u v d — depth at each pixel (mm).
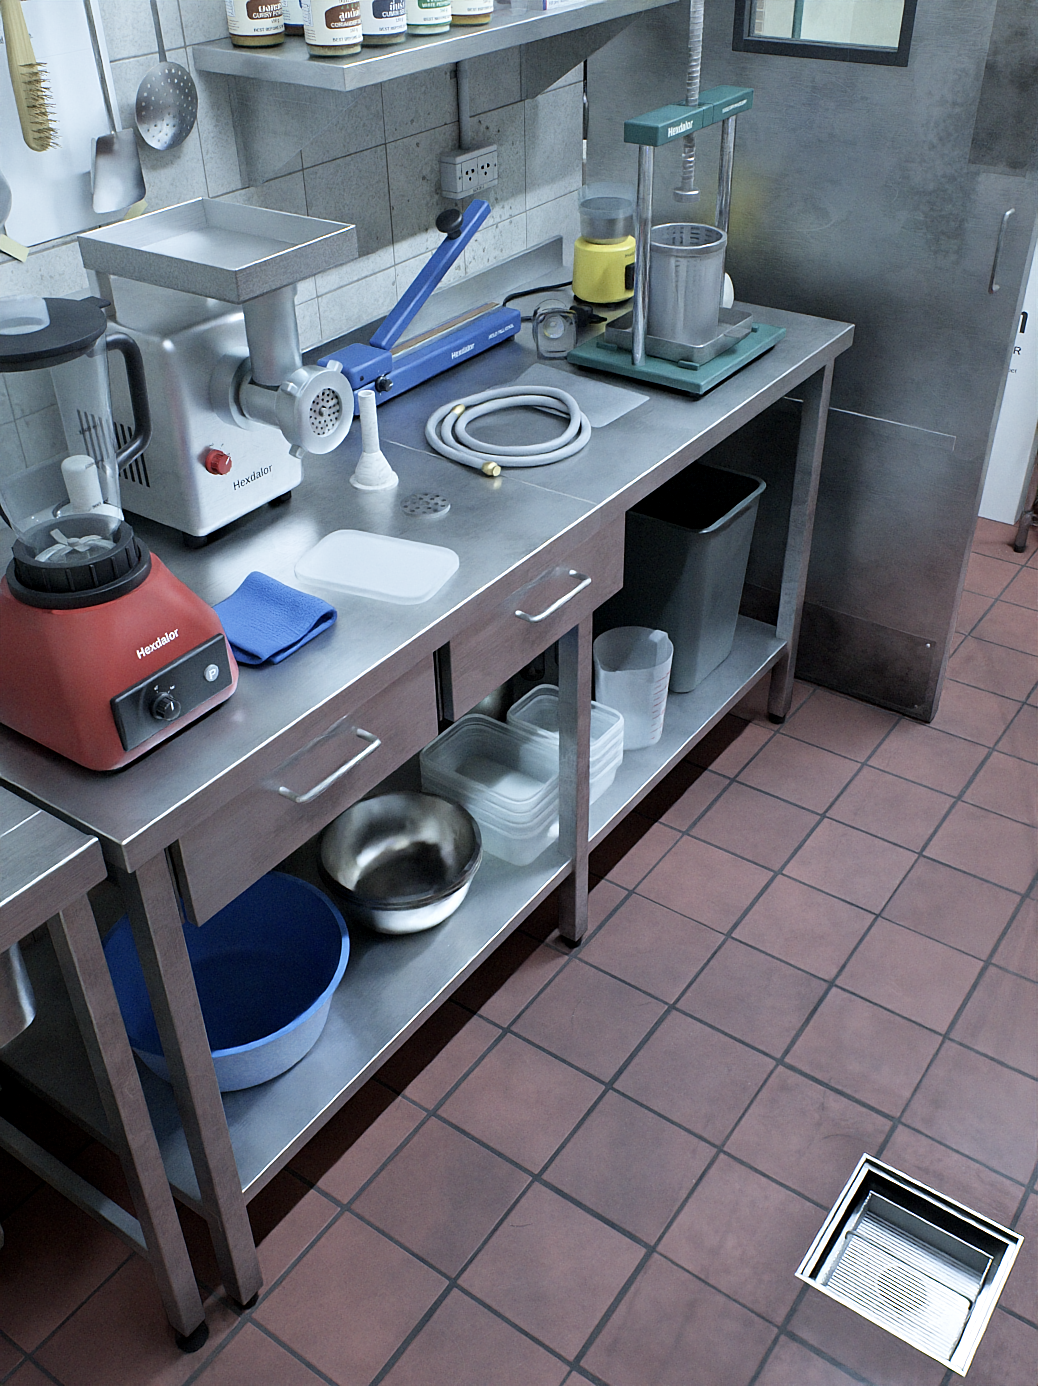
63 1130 2048
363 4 1767
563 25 2036
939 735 2828
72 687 1293
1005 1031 2174
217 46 1819
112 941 1899
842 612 2849
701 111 2008
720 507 2580
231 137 1936
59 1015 1950
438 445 1958
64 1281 1846
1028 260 2291
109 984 1379
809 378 2419
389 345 2104
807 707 2920
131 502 1751
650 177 1986
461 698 1710
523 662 1813
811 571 2844
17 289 1731
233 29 1798
